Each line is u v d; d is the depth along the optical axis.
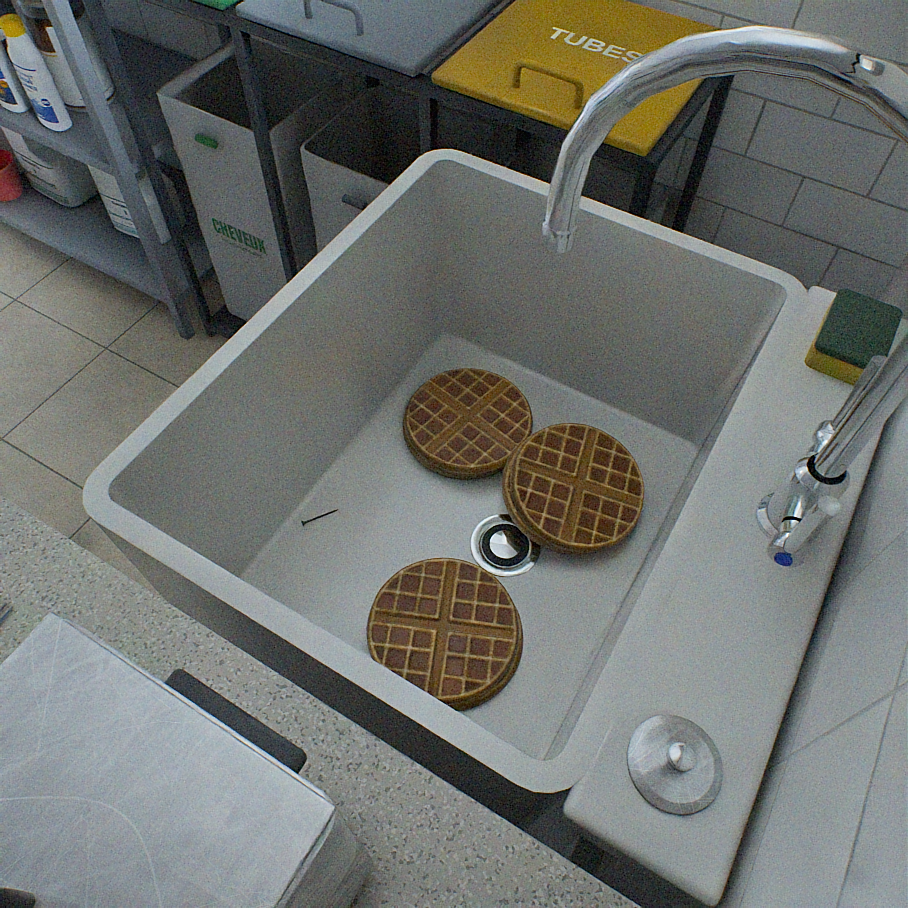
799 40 0.384
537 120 0.994
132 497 0.709
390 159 1.592
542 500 0.956
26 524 0.625
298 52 1.594
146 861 0.309
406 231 0.952
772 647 0.596
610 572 0.960
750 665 0.588
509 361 1.152
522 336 1.101
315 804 0.322
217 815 0.319
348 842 0.374
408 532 0.988
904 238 1.216
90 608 0.585
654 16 1.115
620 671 0.584
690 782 0.532
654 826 0.523
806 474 0.592
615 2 1.137
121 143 1.505
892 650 0.439
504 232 0.982
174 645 0.570
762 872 0.470
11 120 1.623
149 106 1.660
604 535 0.947
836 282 1.332
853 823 0.377
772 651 0.594
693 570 0.633
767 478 0.685
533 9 1.122
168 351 1.924
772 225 1.318
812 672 0.576
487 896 0.481
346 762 0.525
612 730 0.559
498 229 0.984
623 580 0.954
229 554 0.904
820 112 1.146
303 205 1.559
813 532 0.538
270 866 0.309
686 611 0.612
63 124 1.591
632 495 0.976
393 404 1.106
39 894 0.302
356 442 1.066
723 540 0.649
